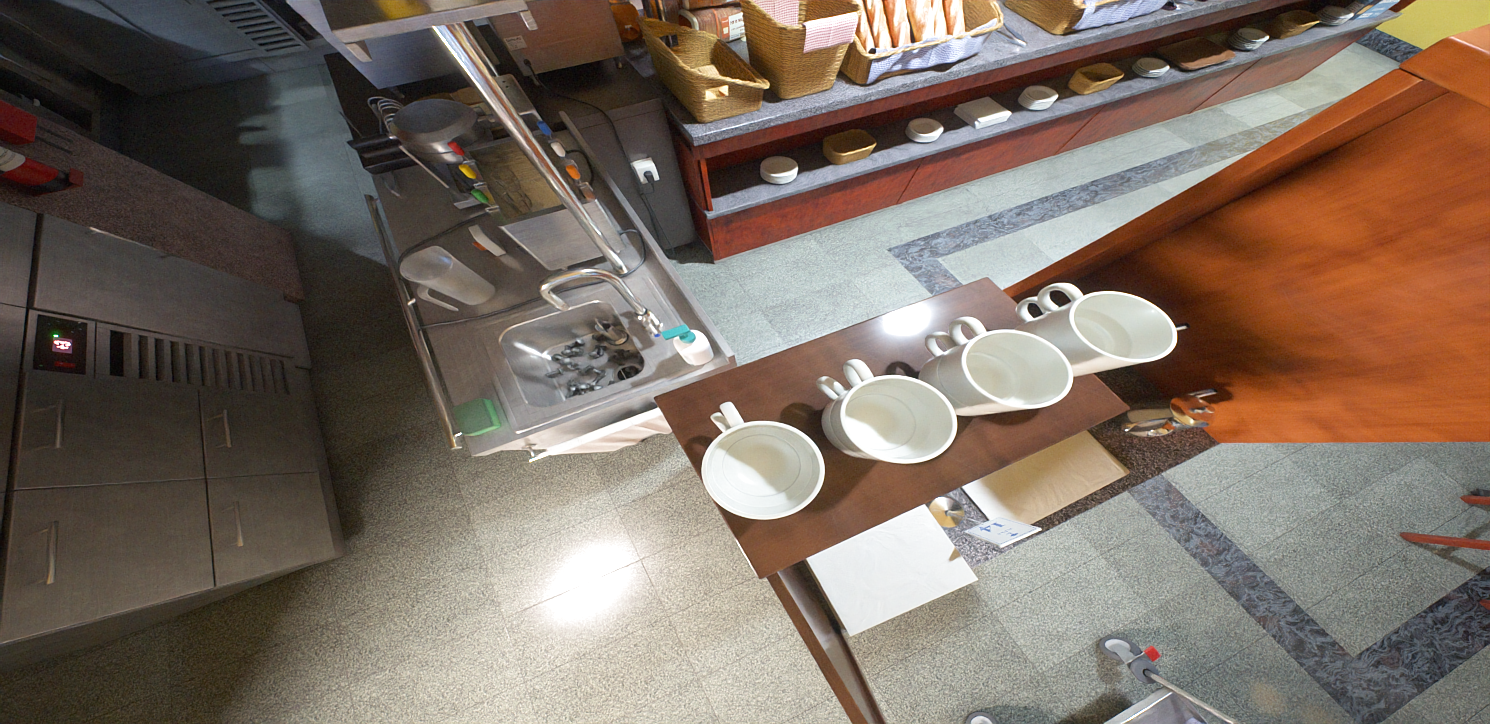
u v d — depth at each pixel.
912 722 1.251
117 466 0.997
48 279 1.086
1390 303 0.396
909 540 0.470
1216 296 0.515
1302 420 0.510
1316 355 0.464
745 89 1.097
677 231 1.792
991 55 1.323
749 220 1.719
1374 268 0.392
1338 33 2.131
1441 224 0.347
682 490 1.534
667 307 0.862
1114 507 1.525
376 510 1.493
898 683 1.291
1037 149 2.133
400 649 1.315
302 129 2.368
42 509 0.860
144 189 1.493
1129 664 1.196
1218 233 0.478
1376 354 0.423
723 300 1.897
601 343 0.975
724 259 1.976
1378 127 0.347
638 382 0.790
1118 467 0.596
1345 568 1.445
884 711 1.261
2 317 0.977
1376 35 2.788
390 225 0.955
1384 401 0.437
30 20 2.028
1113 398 0.345
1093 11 1.308
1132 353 0.292
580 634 1.338
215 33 2.320
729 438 0.266
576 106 1.117
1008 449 0.325
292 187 2.172
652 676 1.292
